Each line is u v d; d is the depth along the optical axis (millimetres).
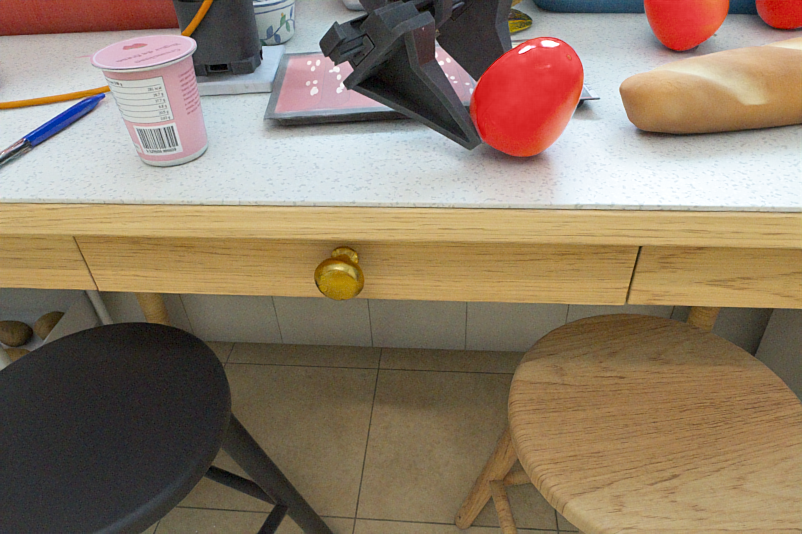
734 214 325
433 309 1203
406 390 1189
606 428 570
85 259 439
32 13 614
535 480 543
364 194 346
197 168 380
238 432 689
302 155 388
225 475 868
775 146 371
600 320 683
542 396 602
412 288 428
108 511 521
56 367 663
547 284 415
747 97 365
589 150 377
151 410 611
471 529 957
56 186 370
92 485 544
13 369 661
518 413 585
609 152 374
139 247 427
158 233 368
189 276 440
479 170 363
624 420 577
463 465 1050
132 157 396
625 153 372
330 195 347
